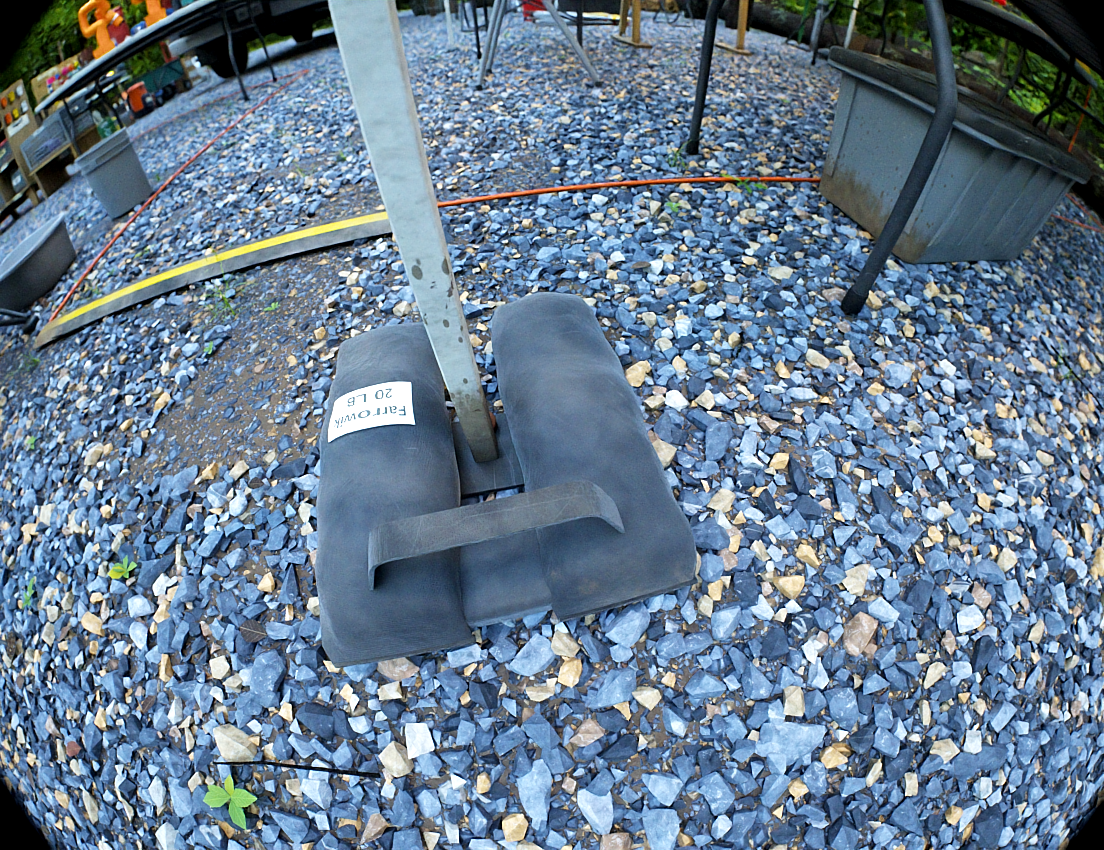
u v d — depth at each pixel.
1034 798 0.177
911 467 0.410
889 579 0.338
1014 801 0.188
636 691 0.303
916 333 0.548
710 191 0.791
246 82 2.769
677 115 1.116
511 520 0.247
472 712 0.300
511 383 0.395
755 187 0.811
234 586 0.354
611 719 0.289
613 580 0.299
